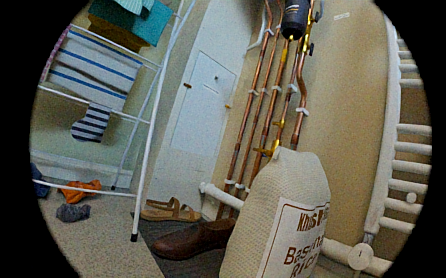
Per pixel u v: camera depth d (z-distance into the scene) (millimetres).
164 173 732
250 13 946
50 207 441
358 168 452
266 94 761
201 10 819
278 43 796
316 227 298
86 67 527
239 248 275
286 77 714
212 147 879
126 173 885
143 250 433
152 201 653
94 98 571
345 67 542
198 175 844
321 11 566
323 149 537
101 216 528
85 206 477
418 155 352
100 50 549
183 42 868
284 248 248
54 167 669
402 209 299
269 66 748
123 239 450
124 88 619
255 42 924
